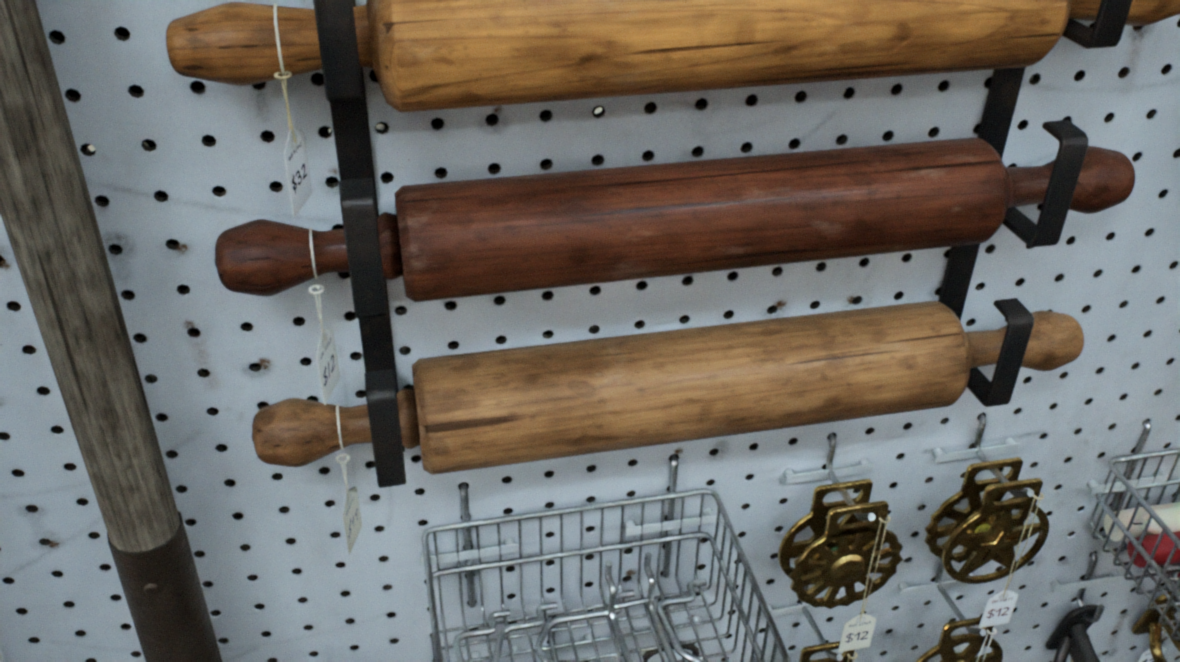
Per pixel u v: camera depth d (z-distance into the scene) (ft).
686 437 1.884
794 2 1.459
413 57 1.383
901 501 2.395
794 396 1.872
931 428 2.282
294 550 2.102
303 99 1.598
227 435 1.914
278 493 2.013
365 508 2.078
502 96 1.462
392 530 2.126
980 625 2.437
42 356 1.749
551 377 1.801
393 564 2.179
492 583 2.271
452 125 1.670
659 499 2.195
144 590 1.832
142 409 1.685
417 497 2.090
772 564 2.426
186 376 1.827
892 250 1.783
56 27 1.469
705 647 2.547
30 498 1.902
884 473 2.331
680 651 2.174
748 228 1.676
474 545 2.196
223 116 1.587
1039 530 2.291
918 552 2.511
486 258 1.607
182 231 1.676
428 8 1.372
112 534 1.783
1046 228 1.743
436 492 2.093
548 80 1.447
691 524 2.263
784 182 1.688
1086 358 2.259
